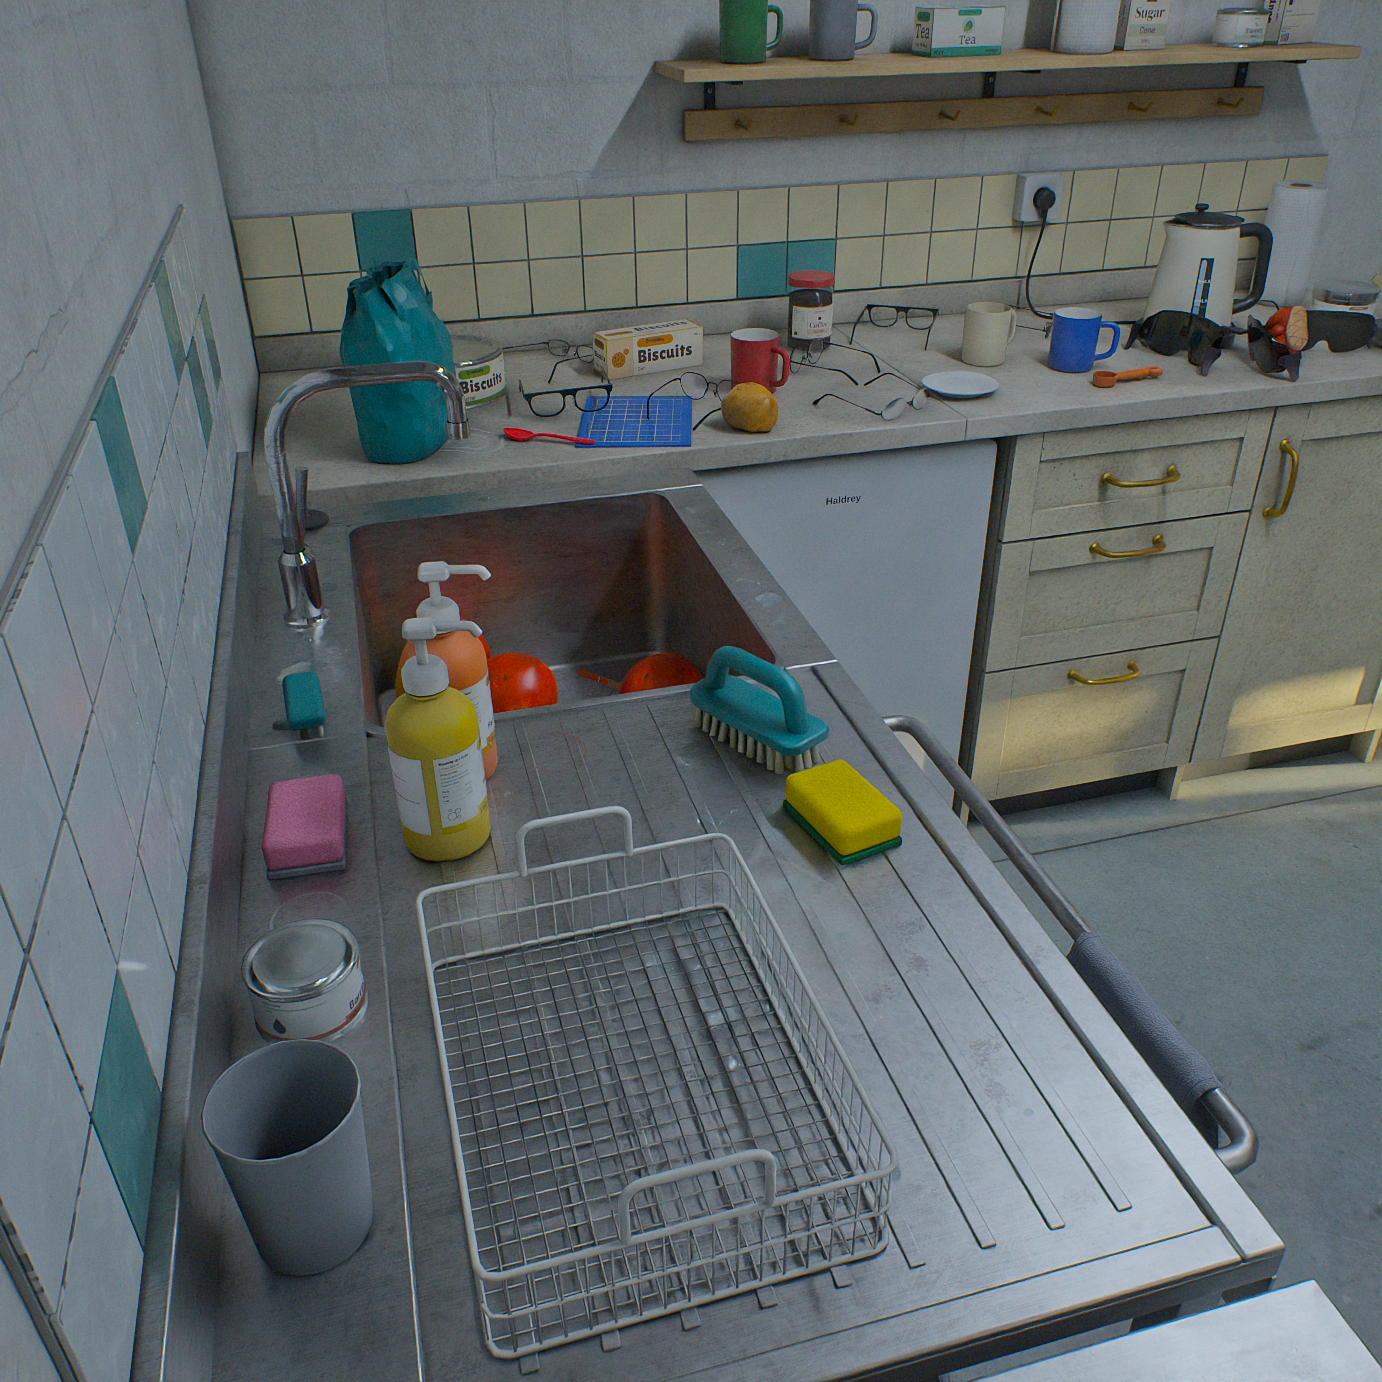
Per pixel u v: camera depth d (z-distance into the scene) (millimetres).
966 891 983
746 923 916
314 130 2043
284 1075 710
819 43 2067
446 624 945
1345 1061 1970
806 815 1044
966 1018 867
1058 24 2164
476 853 1031
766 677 1114
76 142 897
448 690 980
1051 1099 803
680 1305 680
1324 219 2643
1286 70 2450
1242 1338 660
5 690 527
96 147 972
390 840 1048
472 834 1019
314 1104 724
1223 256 2197
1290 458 2183
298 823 1000
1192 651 2354
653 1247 713
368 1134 780
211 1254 687
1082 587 2213
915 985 892
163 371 1085
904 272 2439
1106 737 2418
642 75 2137
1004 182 2401
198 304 1412
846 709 1210
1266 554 2281
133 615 808
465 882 886
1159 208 2517
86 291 853
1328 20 2422
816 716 1210
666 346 2164
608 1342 666
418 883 999
